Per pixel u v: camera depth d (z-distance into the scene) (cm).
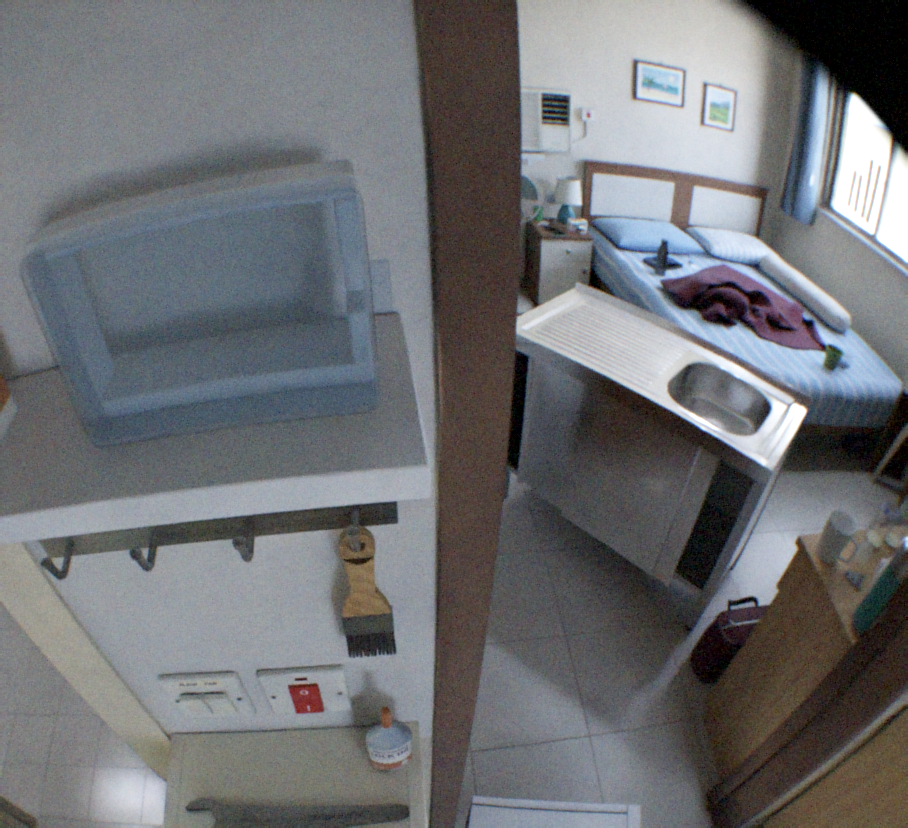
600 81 262.0
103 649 56.8
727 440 147.4
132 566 47.3
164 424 26.9
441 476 40.2
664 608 214.5
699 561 199.3
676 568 198.5
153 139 22.8
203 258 28.4
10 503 24.8
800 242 297.6
